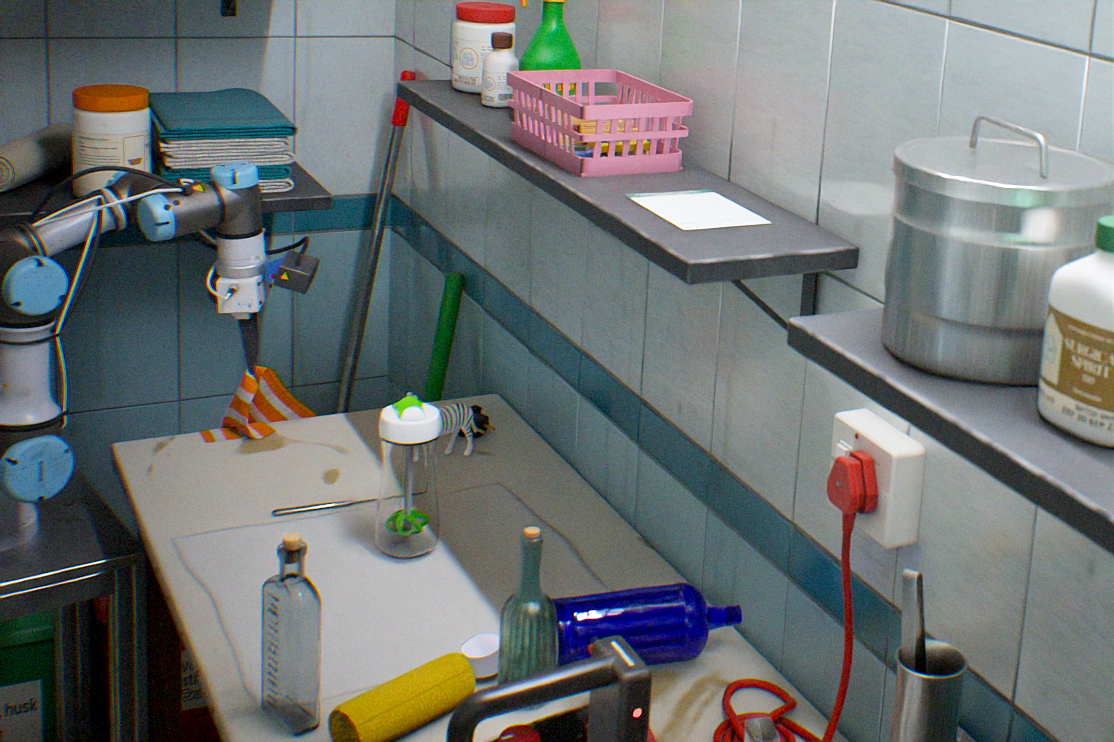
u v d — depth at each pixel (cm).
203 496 212.5
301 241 226.4
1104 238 107.5
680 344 201.3
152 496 211.3
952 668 145.3
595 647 156.7
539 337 242.5
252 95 277.9
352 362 294.2
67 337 279.1
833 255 162.2
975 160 122.0
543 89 188.1
